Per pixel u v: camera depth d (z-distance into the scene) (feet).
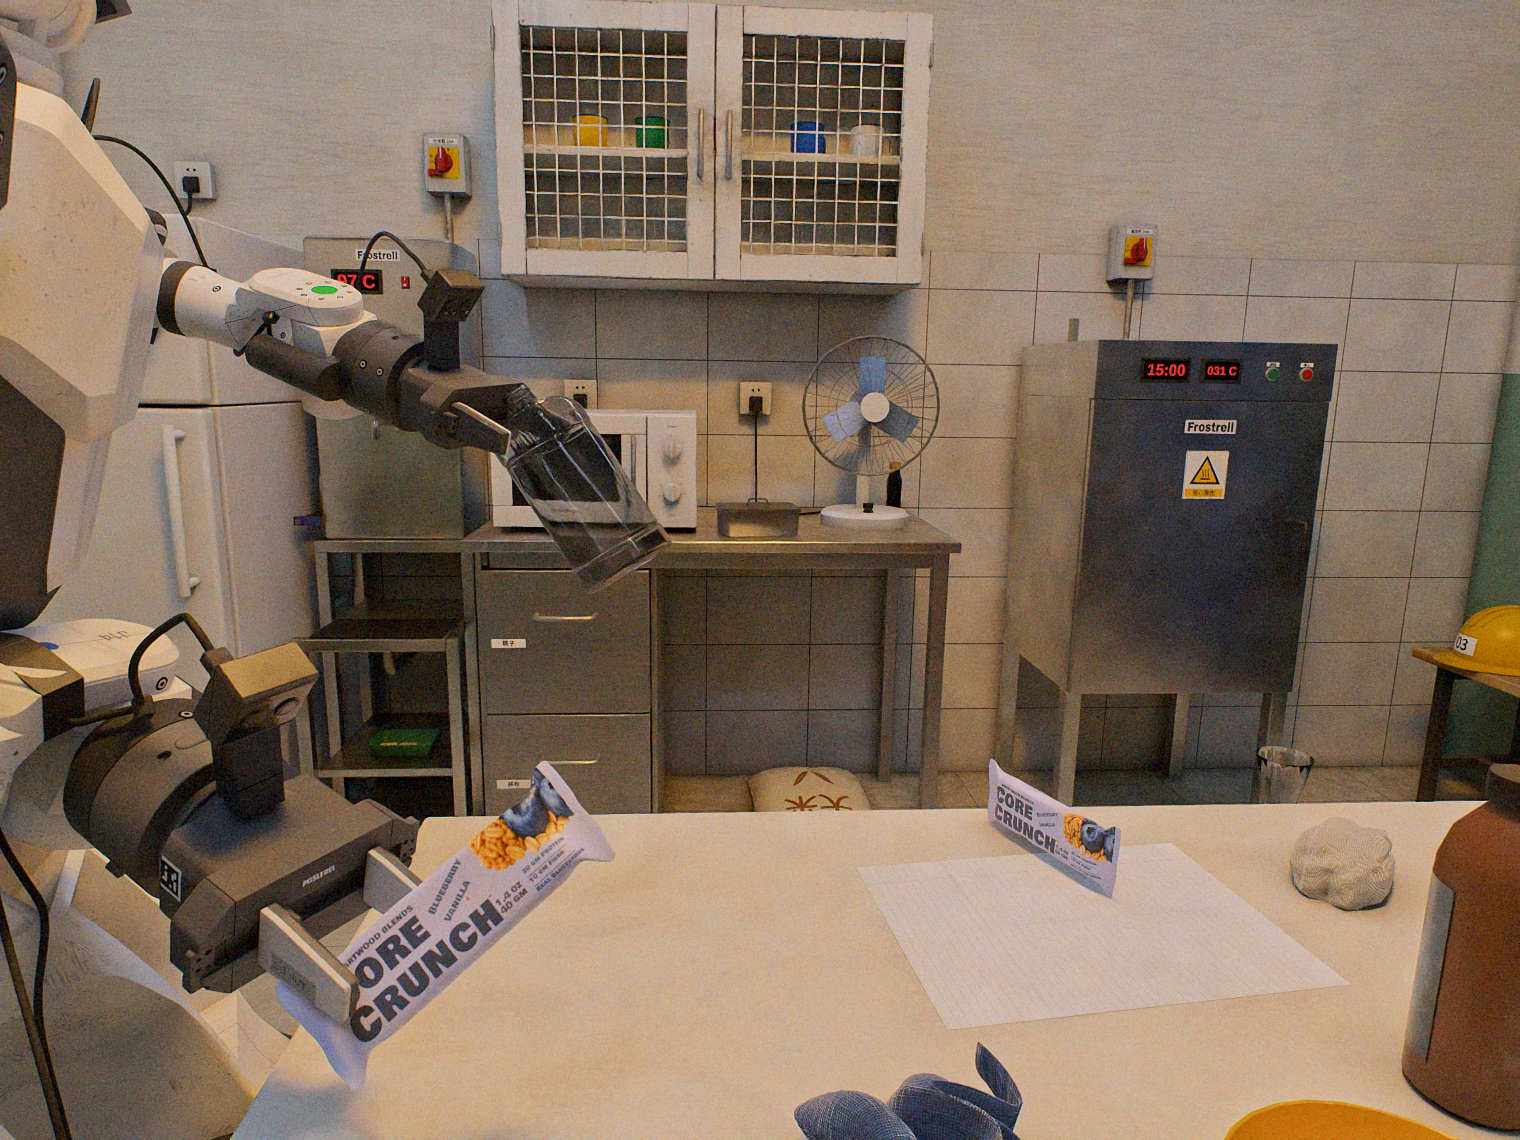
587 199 8.143
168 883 1.503
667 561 6.948
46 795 1.707
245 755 1.550
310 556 7.997
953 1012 2.063
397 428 2.988
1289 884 2.619
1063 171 8.379
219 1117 2.071
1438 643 9.506
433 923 1.495
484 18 7.839
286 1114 1.751
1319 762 9.676
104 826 1.572
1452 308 8.853
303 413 7.848
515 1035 1.971
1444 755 8.558
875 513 7.611
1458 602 9.434
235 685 1.443
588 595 6.948
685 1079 1.854
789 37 7.138
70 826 1.758
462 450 7.622
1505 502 8.980
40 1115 1.902
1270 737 7.743
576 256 7.313
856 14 7.111
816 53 7.950
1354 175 8.553
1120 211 8.479
